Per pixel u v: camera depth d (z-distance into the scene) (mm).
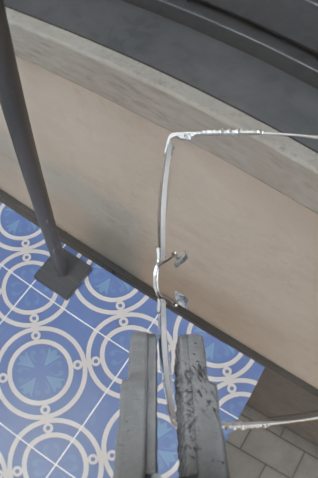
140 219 668
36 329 512
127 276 894
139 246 755
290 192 349
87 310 532
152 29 371
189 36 368
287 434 1165
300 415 979
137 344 159
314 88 347
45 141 645
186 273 729
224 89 342
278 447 1144
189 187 520
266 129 328
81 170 652
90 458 443
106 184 641
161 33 368
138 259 808
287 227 467
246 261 579
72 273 543
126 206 660
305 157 318
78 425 460
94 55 355
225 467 113
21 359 491
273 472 1106
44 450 441
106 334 519
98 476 433
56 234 438
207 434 123
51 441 447
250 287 633
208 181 487
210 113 332
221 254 605
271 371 836
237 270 615
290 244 488
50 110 562
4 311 519
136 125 481
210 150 368
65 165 671
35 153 313
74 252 571
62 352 502
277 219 467
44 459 436
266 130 328
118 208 683
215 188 490
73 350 505
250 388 502
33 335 508
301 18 315
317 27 313
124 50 358
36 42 380
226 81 346
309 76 342
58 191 774
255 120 332
